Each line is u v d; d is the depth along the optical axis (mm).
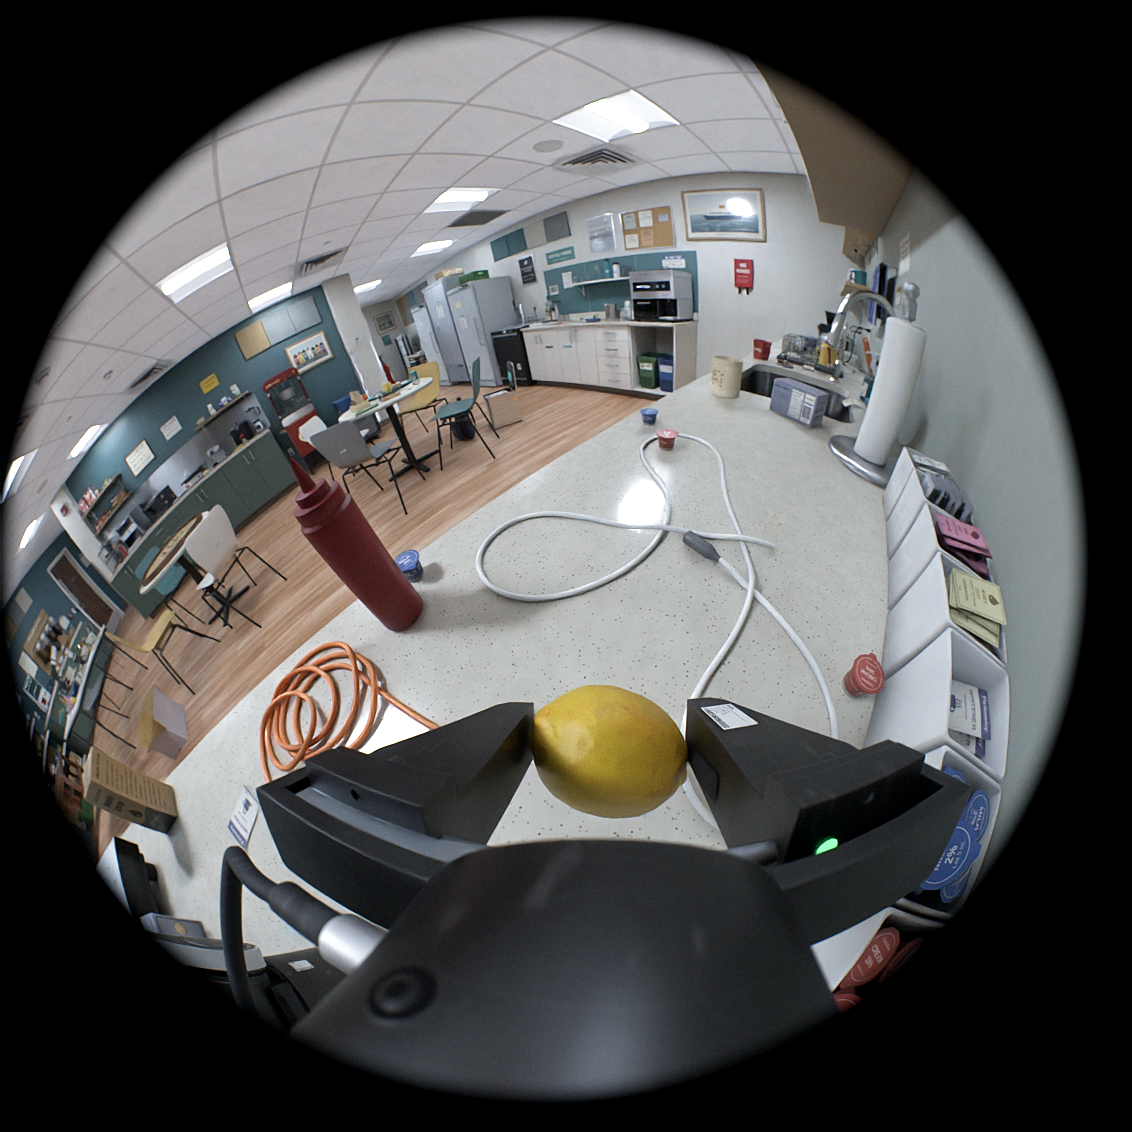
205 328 1448
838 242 863
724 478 394
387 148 566
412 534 1929
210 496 2388
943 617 103
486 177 1269
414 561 346
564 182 1541
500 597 323
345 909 113
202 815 143
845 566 257
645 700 107
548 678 252
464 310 3548
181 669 1388
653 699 222
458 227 2357
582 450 520
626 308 2693
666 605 280
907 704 109
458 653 283
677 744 92
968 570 107
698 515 358
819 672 190
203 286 817
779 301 1656
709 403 618
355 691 256
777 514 335
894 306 408
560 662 260
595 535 364
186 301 796
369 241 1878
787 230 1105
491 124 582
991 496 100
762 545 299
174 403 1787
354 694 254
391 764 54
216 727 234
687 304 2166
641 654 251
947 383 184
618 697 103
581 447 529
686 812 156
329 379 3332
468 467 2450
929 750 67
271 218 676
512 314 3787
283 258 1289
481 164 1046
